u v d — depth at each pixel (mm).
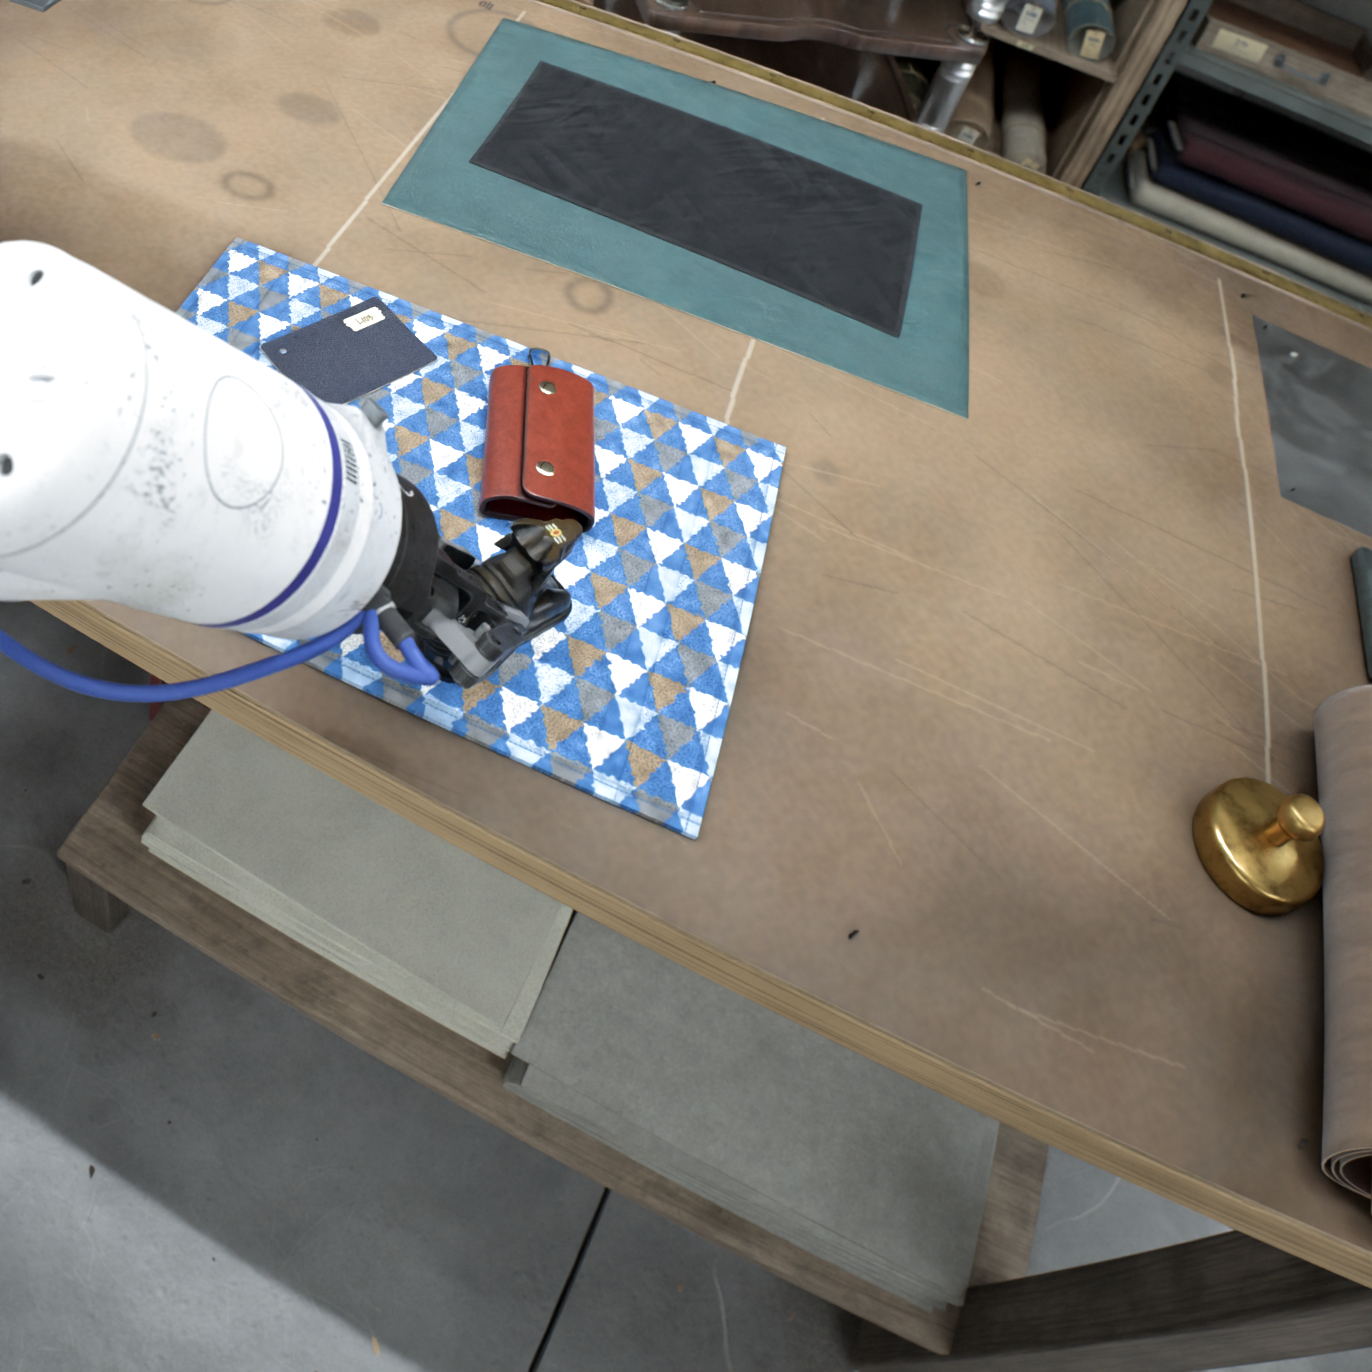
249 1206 1081
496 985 1018
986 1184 883
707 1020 1009
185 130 965
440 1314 1003
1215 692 593
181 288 826
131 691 438
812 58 1915
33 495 321
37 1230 1057
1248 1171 405
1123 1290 657
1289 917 491
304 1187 1095
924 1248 845
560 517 678
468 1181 1098
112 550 351
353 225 883
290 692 604
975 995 479
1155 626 628
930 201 936
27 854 1357
